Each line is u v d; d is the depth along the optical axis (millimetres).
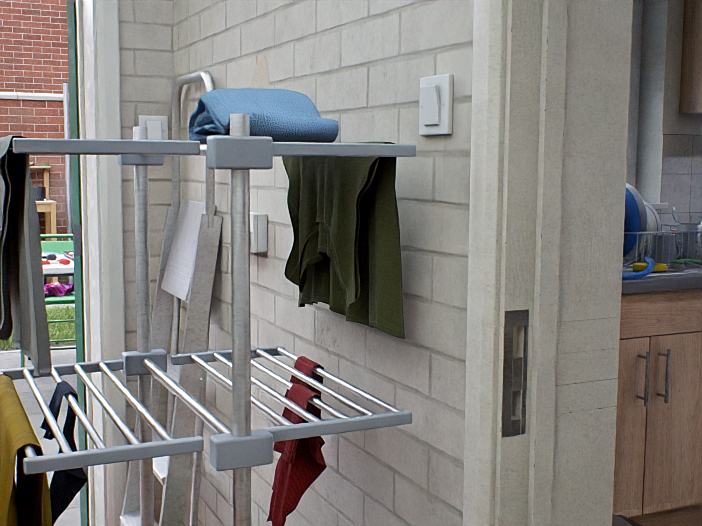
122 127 2661
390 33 1479
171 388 1518
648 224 3173
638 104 3636
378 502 1589
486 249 1229
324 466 1501
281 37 1913
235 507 1215
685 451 2958
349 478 1695
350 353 1668
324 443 1697
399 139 1467
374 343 1578
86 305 2837
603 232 1282
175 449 1198
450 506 1370
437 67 1352
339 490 1738
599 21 1241
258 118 1347
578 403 1294
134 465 2671
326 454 1788
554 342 1250
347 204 1463
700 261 3030
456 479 1351
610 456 1330
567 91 1230
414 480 1468
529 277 1235
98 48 2600
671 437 2925
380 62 1515
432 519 1420
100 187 2644
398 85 1462
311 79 1779
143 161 1673
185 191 2645
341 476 1727
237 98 1444
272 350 1800
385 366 1544
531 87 1205
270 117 1357
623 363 2806
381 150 1281
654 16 3543
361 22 1572
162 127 2702
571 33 1223
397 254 1391
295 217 1652
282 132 1359
